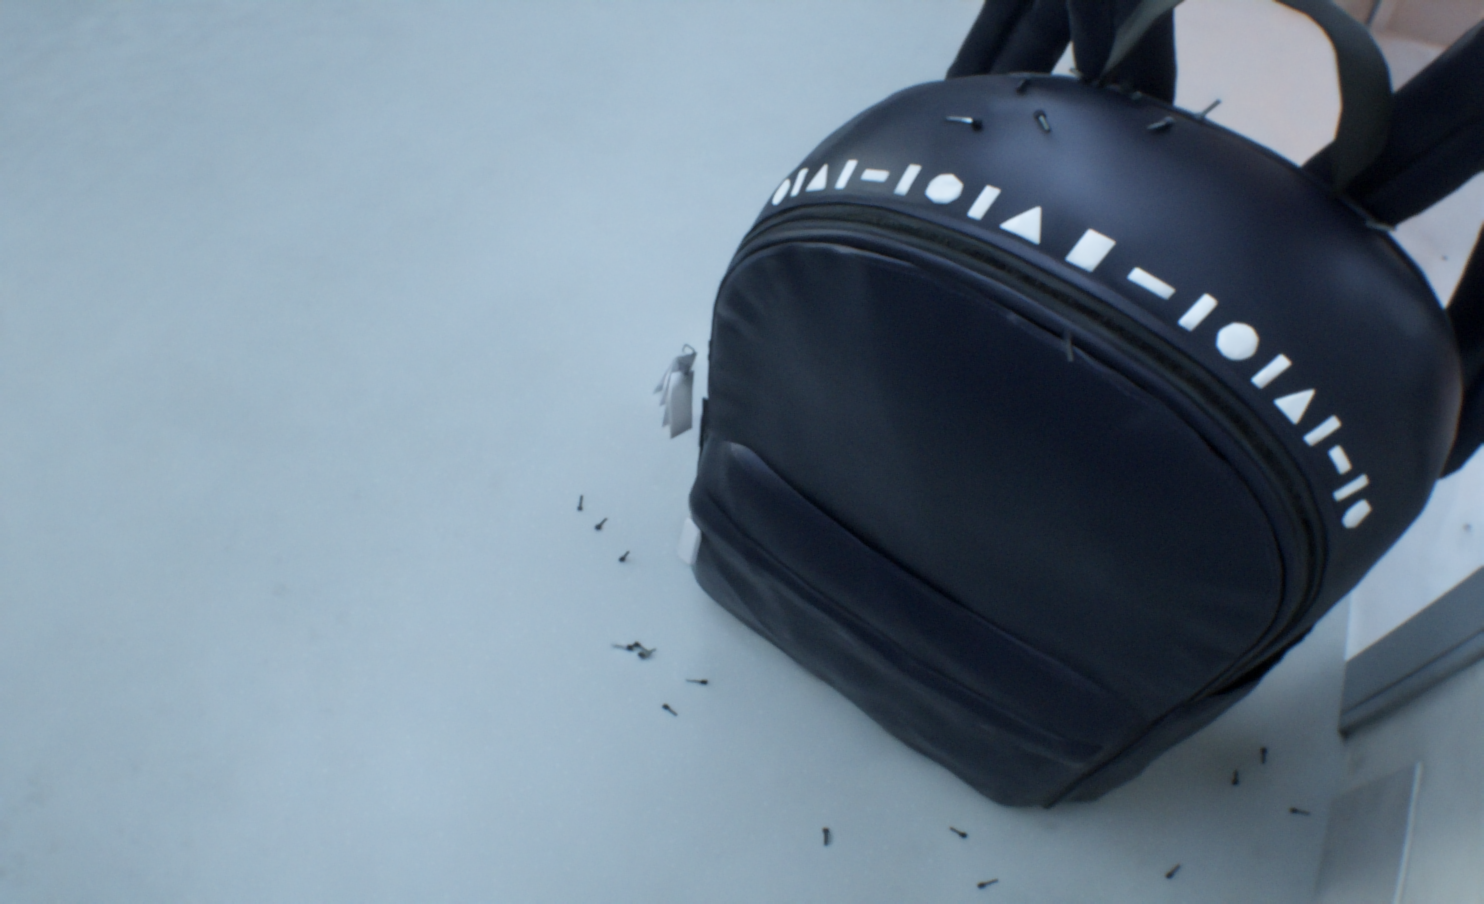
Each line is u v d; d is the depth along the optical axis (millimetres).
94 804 593
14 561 698
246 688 642
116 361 807
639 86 994
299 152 954
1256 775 590
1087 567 401
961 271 363
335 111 990
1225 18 1075
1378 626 640
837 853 576
